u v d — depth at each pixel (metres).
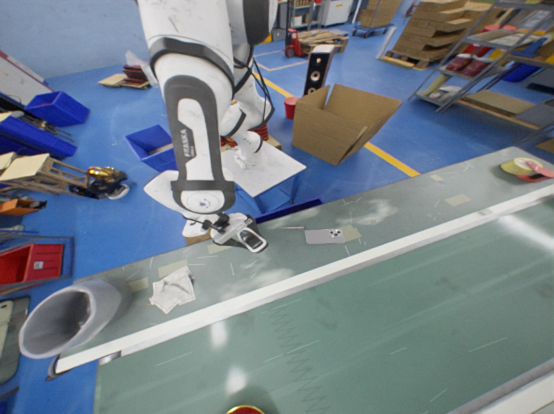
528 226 0.605
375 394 0.402
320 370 0.430
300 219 0.670
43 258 1.248
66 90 3.297
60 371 0.456
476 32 2.677
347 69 3.072
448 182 0.728
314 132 1.493
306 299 0.520
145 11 0.158
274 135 2.092
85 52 3.621
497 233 0.598
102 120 2.554
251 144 0.640
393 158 1.752
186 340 0.481
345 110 1.612
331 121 1.280
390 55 3.154
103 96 3.038
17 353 1.012
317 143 1.598
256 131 1.661
